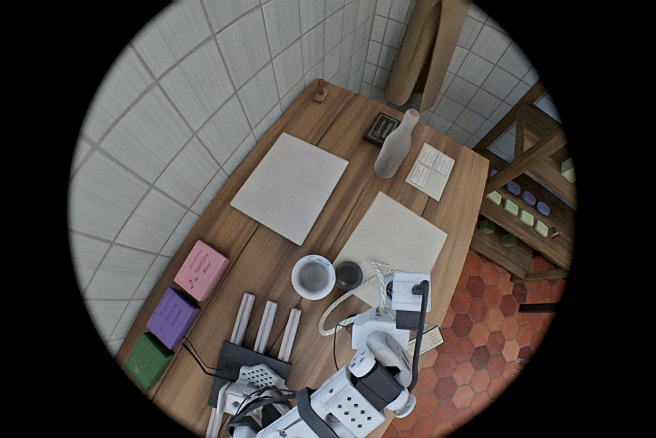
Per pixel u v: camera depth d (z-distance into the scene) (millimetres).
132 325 391
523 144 598
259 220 469
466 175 524
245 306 401
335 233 471
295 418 141
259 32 365
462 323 1163
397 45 856
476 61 715
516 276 1193
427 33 636
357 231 473
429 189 507
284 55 474
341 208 491
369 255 454
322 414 140
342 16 586
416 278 191
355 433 127
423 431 937
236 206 480
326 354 386
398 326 203
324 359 383
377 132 547
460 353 1098
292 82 572
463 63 756
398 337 210
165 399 338
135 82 222
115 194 272
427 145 553
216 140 434
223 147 466
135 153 277
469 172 527
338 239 467
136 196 312
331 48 651
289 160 521
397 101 943
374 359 156
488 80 748
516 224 868
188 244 461
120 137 242
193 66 290
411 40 697
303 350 389
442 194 504
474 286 1240
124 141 250
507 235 1158
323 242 465
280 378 342
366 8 688
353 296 426
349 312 415
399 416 134
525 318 1144
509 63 635
